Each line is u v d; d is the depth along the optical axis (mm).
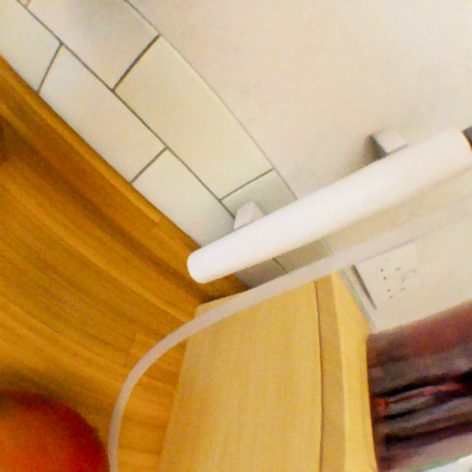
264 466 125
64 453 72
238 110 180
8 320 134
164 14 126
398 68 128
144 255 283
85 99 173
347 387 137
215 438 165
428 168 117
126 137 200
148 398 206
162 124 189
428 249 252
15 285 150
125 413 179
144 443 175
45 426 77
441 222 219
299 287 226
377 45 121
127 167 225
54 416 89
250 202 235
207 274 224
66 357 163
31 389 124
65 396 145
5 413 64
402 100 145
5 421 60
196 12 125
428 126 153
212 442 163
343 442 109
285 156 204
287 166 210
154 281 280
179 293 305
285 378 171
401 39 111
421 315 370
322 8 111
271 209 240
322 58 139
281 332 205
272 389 171
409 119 154
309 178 215
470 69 102
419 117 150
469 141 100
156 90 167
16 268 155
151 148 207
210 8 122
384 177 134
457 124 141
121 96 171
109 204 245
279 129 186
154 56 146
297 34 129
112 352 201
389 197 137
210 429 175
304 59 142
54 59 142
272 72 153
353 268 297
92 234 234
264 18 124
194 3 119
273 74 155
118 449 153
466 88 116
